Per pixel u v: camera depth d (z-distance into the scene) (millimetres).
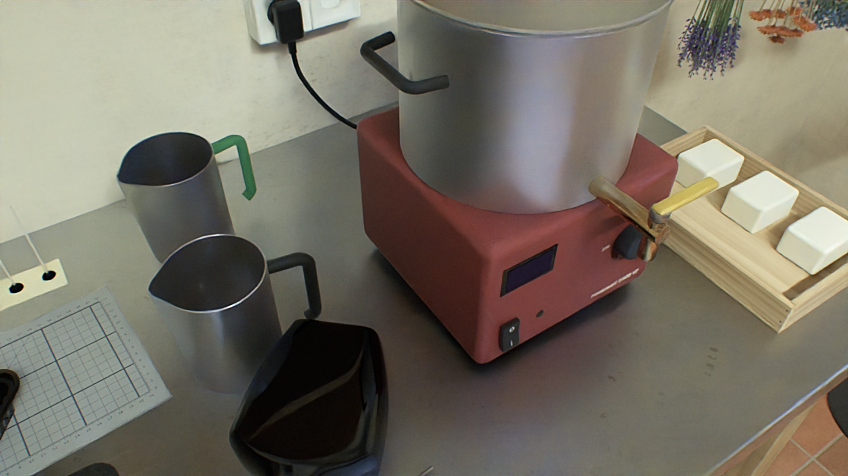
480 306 607
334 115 900
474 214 587
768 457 978
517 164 550
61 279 764
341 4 844
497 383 670
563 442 625
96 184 836
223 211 765
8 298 744
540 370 681
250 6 782
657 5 490
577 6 486
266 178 893
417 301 745
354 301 744
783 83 1717
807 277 764
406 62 562
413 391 663
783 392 663
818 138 1914
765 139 1859
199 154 771
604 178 580
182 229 732
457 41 497
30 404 648
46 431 628
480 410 649
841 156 1878
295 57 824
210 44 810
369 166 698
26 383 665
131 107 802
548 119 520
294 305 740
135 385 664
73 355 689
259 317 612
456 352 696
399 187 654
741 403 655
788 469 1562
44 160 782
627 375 677
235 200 862
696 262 774
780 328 709
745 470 1006
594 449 620
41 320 720
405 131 616
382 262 786
